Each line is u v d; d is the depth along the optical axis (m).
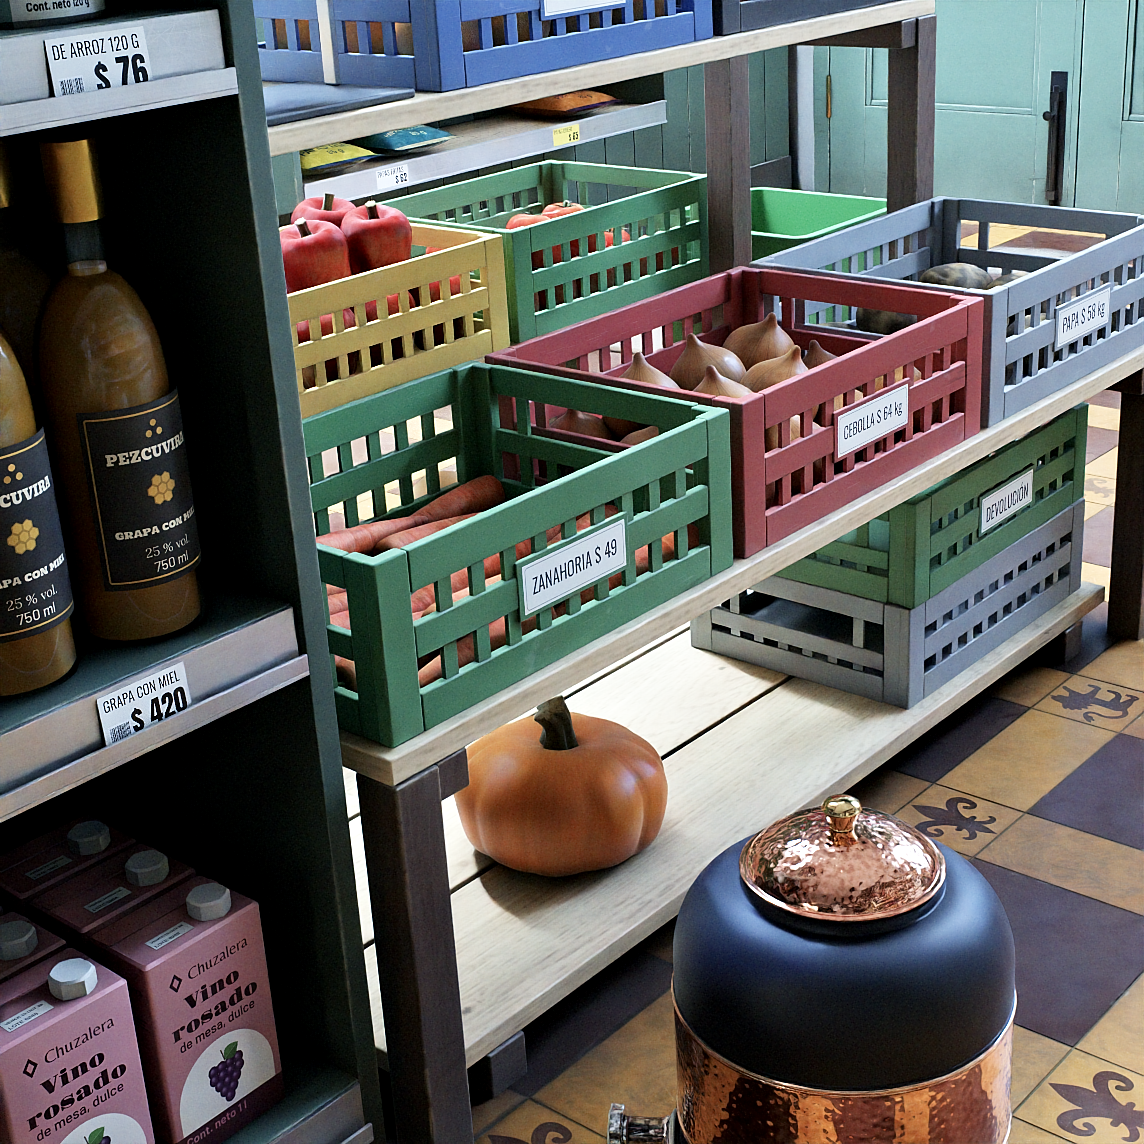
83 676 1.030
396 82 1.535
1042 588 2.005
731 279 1.805
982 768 1.826
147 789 1.303
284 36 1.637
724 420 1.389
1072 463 1.999
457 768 1.222
